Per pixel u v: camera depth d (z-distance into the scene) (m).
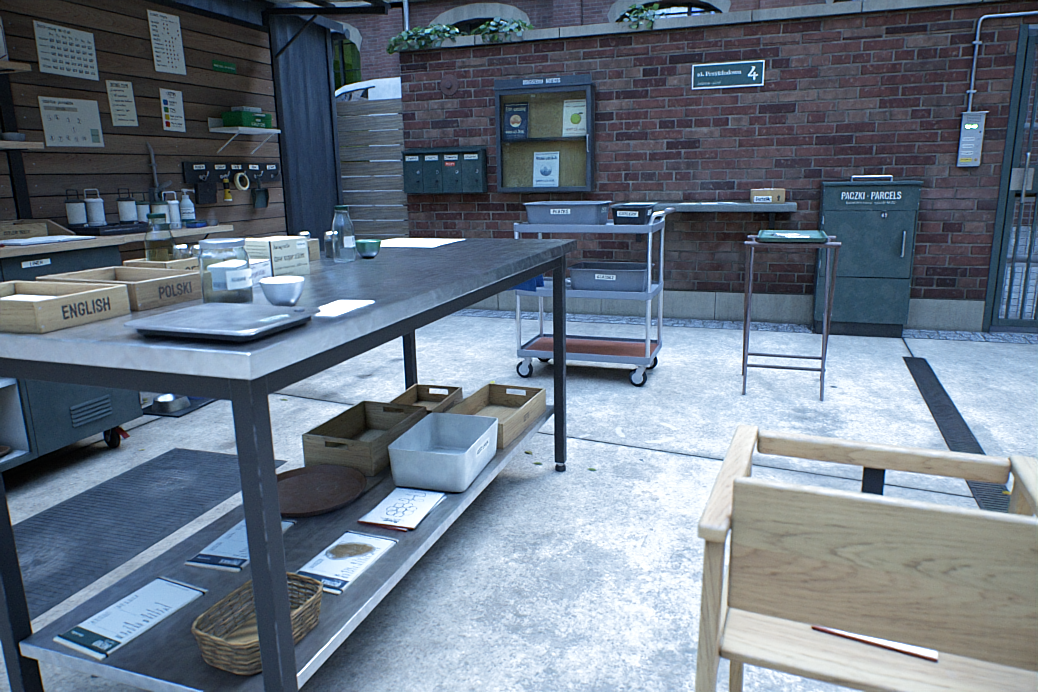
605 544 2.264
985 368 4.127
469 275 1.766
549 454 2.998
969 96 4.728
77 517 2.511
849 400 3.611
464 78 5.855
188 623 1.470
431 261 2.071
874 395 3.682
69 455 3.097
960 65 4.721
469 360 4.545
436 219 6.207
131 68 3.706
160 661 1.355
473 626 1.866
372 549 1.730
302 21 5.488
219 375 1.047
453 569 2.138
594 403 3.648
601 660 1.726
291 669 1.215
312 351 1.162
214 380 1.104
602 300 5.860
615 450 3.026
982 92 4.716
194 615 1.496
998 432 3.139
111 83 3.598
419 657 1.751
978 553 0.792
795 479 2.708
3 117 3.100
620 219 3.796
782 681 1.643
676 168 5.456
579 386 3.943
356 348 1.359
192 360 1.058
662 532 2.332
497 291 2.039
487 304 6.208
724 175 5.353
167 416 3.577
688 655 1.738
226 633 1.420
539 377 4.133
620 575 2.088
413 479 2.074
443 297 1.613
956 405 3.503
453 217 6.150
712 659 0.911
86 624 1.461
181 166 4.053
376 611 1.940
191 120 4.125
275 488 1.148
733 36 5.129
